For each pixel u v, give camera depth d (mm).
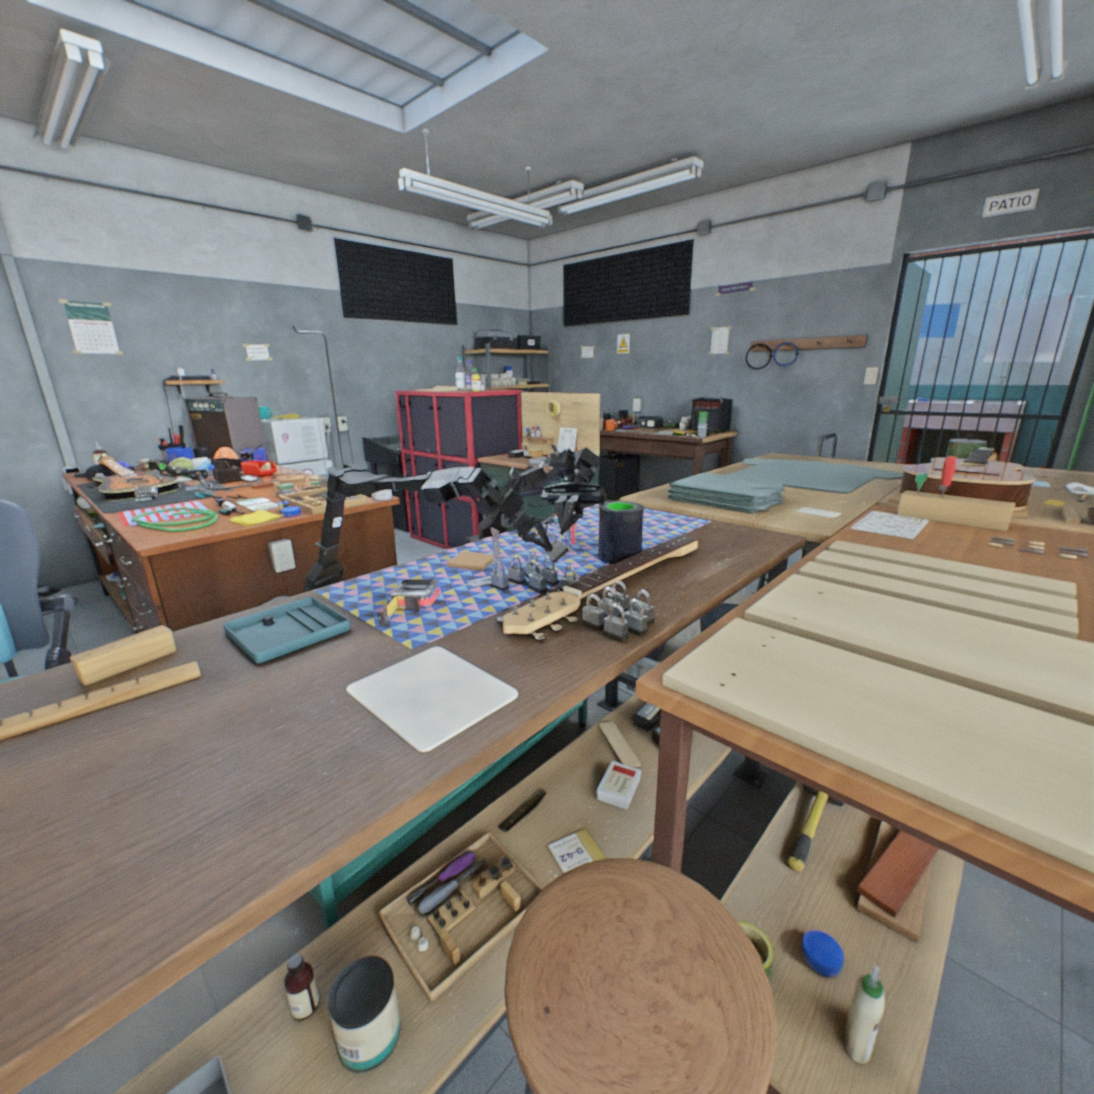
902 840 1247
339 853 535
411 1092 853
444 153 3419
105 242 3260
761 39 2294
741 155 3527
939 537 1470
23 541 1318
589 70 2508
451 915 1117
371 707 749
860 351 3820
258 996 989
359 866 1289
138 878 502
